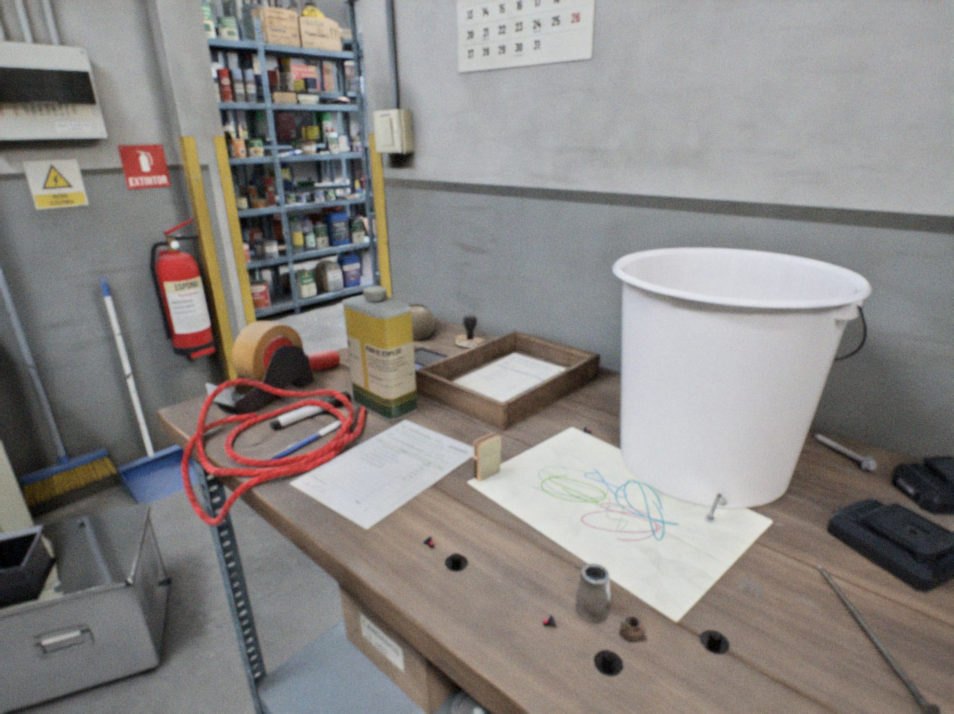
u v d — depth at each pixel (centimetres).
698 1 77.3
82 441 208.6
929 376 71.9
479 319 124.8
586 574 51.2
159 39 190.3
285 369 93.9
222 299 225.1
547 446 79.2
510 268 114.4
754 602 52.7
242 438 82.4
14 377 188.2
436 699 110.0
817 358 58.0
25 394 191.7
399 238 135.2
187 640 153.0
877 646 47.5
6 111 164.8
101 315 203.2
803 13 69.8
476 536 61.9
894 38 64.7
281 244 435.2
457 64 108.4
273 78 420.4
